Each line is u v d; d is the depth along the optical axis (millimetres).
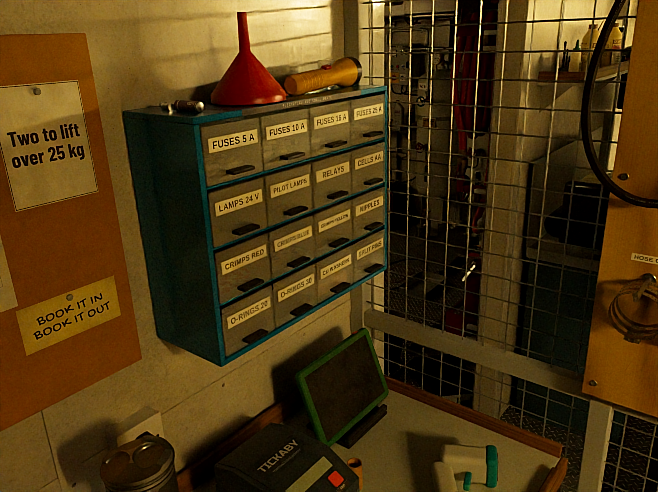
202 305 884
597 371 1077
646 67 884
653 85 885
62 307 841
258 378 1242
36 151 768
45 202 791
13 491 851
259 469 970
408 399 1370
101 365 912
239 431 1204
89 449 940
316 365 1206
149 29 878
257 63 893
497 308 2397
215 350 899
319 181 1002
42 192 785
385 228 1213
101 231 867
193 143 781
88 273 863
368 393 1311
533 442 1194
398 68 5031
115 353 929
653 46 870
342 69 1079
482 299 2430
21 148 753
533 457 1174
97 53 821
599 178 934
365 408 1293
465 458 1089
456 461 1091
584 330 2378
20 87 738
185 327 934
